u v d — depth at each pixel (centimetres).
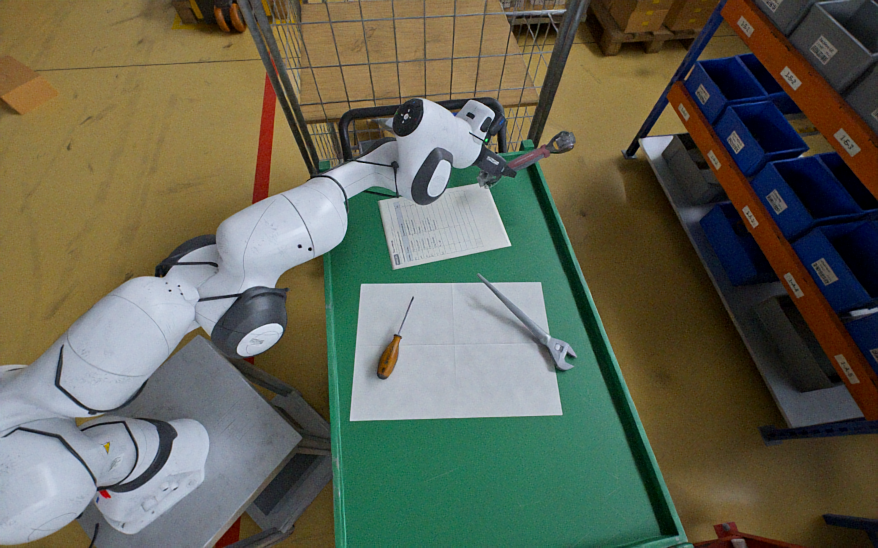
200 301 51.1
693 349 176.2
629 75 269.9
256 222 49.9
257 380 120.0
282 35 275.1
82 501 47.6
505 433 70.1
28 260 183.5
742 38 149.3
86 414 46.8
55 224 193.5
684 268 196.6
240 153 220.9
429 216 92.2
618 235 204.7
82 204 199.9
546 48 280.9
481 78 117.4
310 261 189.6
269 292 52.4
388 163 69.0
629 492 66.4
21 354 162.8
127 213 198.4
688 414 162.5
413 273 84.8
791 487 151.0
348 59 119.1
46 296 175.4
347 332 77.8
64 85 241.4
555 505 65.0
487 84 116.2
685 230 191.4
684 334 179.5
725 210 184.6
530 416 71.6
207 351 89.6
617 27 271.9
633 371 170.2
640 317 182.7
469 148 70.6
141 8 283.5
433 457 67.7
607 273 193.4
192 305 51.0
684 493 148.5
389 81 114.9
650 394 165.8
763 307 162.9
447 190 96.3
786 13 134.6
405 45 123.6
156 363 49.3
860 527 133.8
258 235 49.6
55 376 43.9
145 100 238.1
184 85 246.0
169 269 52.9
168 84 245.8
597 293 187.8
